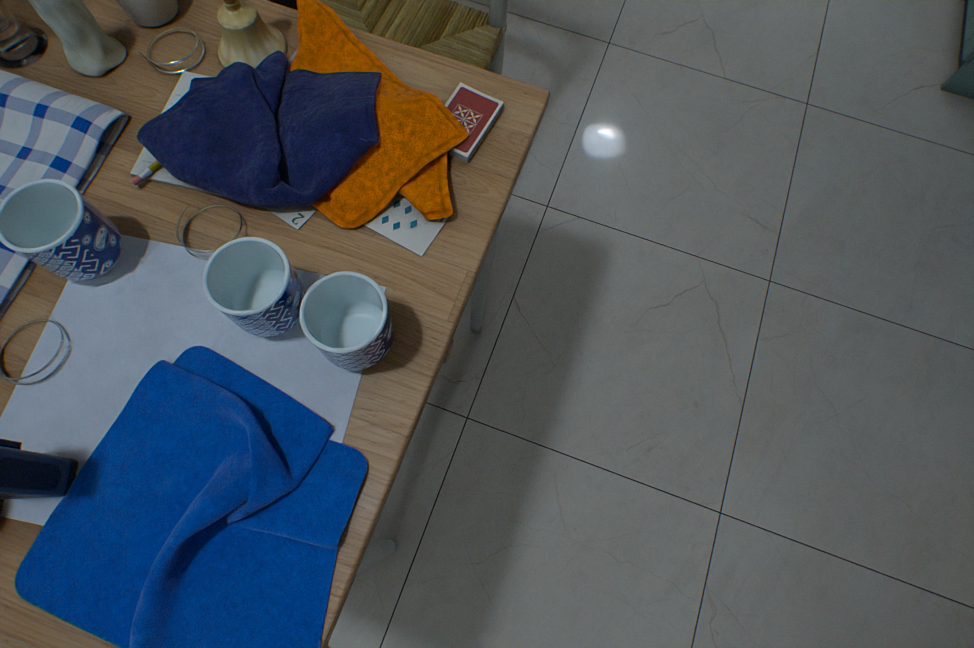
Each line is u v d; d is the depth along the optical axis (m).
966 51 1.561
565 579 1.195
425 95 0.638
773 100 1.630
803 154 1.571
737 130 1.592
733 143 1.576
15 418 0.536
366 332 0.561
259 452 0.499
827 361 1.373
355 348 0.479
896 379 1.363
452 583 1.186
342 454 0.531
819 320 1.408
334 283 0.513
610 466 1.275
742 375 1.355
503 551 1.210
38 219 0.552
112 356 0.559
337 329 0.561
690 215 1.496
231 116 0.616
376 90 0.640
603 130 1.578
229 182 0.597
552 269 1.432
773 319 1.405
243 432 0.532
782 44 1.701
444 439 1.284
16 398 0.542
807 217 1.505
